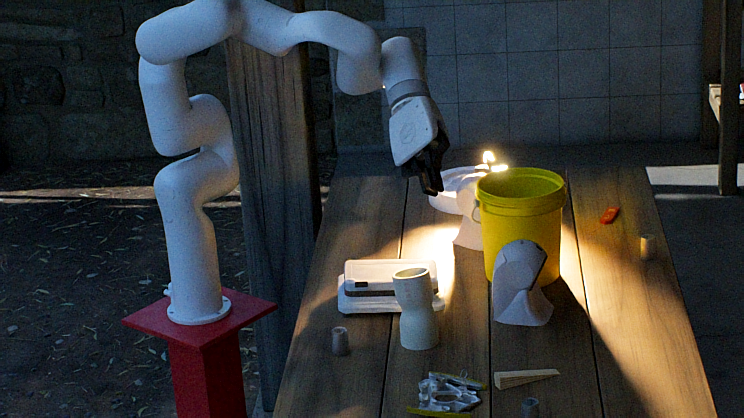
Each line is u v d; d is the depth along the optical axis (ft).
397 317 9.447
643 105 19.476
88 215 18.552
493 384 8.573
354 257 10.356
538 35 19.206
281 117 11.877
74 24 19.628
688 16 18.989
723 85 17.309
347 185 11.642
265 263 12.376
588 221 10.679
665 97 19.416
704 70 18.902
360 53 8.461
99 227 18.161
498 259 9.198
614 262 10.006
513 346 8.988
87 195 19.190
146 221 18.251
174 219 9.266
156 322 9.560
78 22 19.614
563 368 8.696
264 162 12.033
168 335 9.377
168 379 14.444
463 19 19.186
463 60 19.395
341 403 8.481
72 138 20.171
